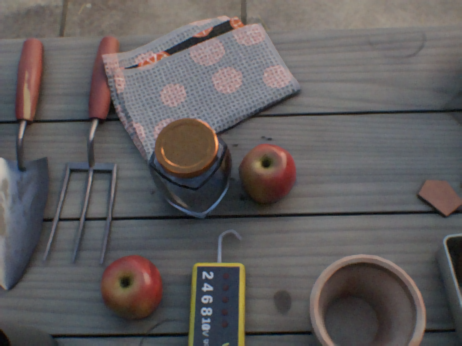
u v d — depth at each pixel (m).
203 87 0.656
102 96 0.636
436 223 0.587
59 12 1.811
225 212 0.601
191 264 0.580
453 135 0.628
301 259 0.577
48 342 0.518
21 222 0.603
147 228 0.597
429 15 1.752
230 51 0.675
